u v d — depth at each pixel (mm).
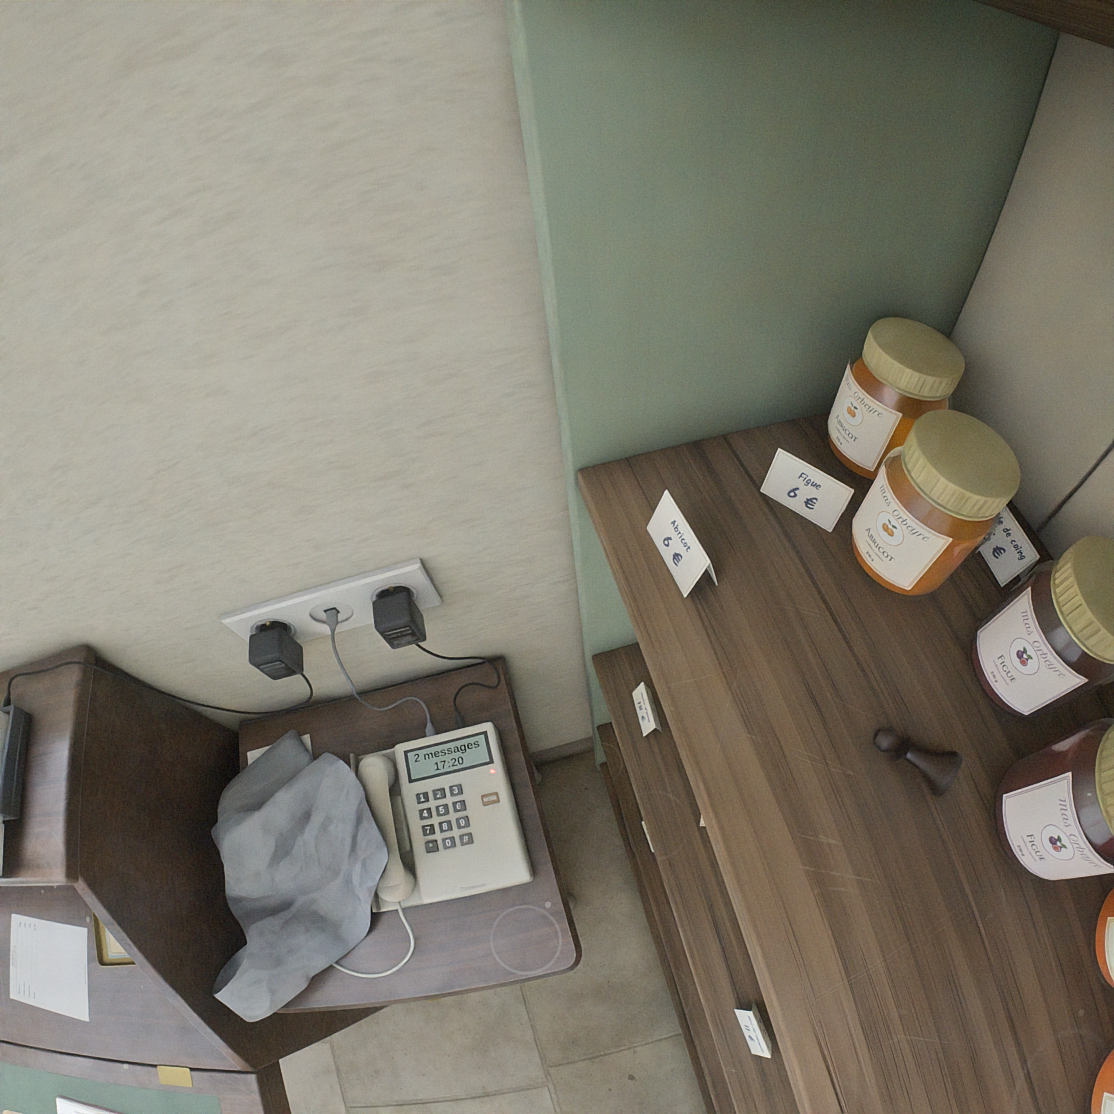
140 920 419
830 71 172
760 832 239
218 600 489
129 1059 447
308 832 581
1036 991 165
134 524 378
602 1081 929
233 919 571
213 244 235
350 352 320
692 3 145
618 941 1111
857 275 280
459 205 260
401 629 519
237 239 238
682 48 162
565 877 1207
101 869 400
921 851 220
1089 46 126
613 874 1199
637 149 200
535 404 399
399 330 317
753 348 317
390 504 448
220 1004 468
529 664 802
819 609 299
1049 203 205
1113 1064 122
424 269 288
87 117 153
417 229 266
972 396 334
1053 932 179
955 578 297
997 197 235
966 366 330
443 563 538
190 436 332
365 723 706
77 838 377
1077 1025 147
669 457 372
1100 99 139
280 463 378
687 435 373
